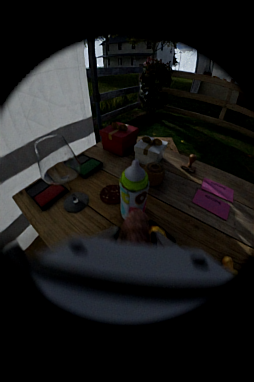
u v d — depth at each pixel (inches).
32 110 25.19
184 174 21.32
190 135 98.55
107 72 87.05
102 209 16.39
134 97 190.63
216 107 167.92
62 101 29.93
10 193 28.24
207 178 20.71
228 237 13.63
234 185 19.61
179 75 106.35
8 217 29.38
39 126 28.08
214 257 12.18
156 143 21.53
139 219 5.73
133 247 2.26
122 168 22.25
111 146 24.60
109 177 20.61
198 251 2.23
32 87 22.79
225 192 18.42
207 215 15.82
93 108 141.24
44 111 27.50
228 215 15.72
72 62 26.46
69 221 15.06
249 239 13.16
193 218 15.56
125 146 23.90
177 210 16.40
